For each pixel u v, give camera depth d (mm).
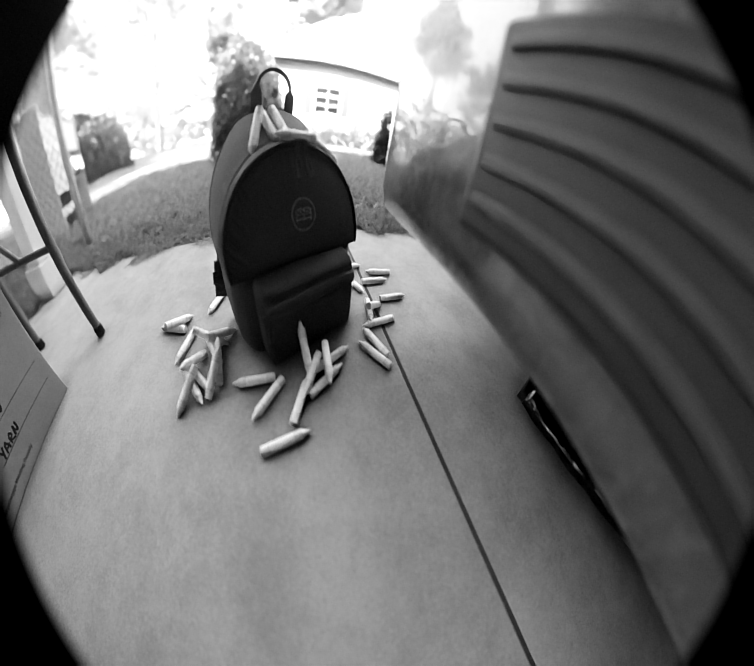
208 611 119
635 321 72
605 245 87
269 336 349
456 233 232
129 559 99
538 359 156
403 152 315
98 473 131
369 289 653
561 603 167
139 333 333
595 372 104
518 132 127
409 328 568
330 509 261
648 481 59
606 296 89
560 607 162
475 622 171
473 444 374
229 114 1737
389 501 285
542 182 119
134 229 615
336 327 511
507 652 134
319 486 279
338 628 157
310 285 384
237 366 375
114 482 143
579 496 300
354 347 483
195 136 12910
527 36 87
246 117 269
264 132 272
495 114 141
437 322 613
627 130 55
